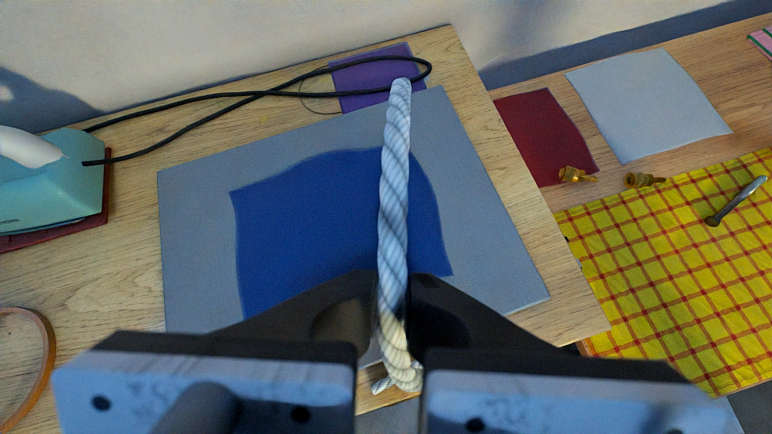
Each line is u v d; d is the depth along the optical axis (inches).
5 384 14.65
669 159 21.94
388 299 4.33
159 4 15.93
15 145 13.92
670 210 20.54
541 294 14.49
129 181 18.38
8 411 14.23
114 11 15.64
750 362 17.18
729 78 24.19
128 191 18.13
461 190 16.60
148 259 16.56
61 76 17.62
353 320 3.78
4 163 15.17
